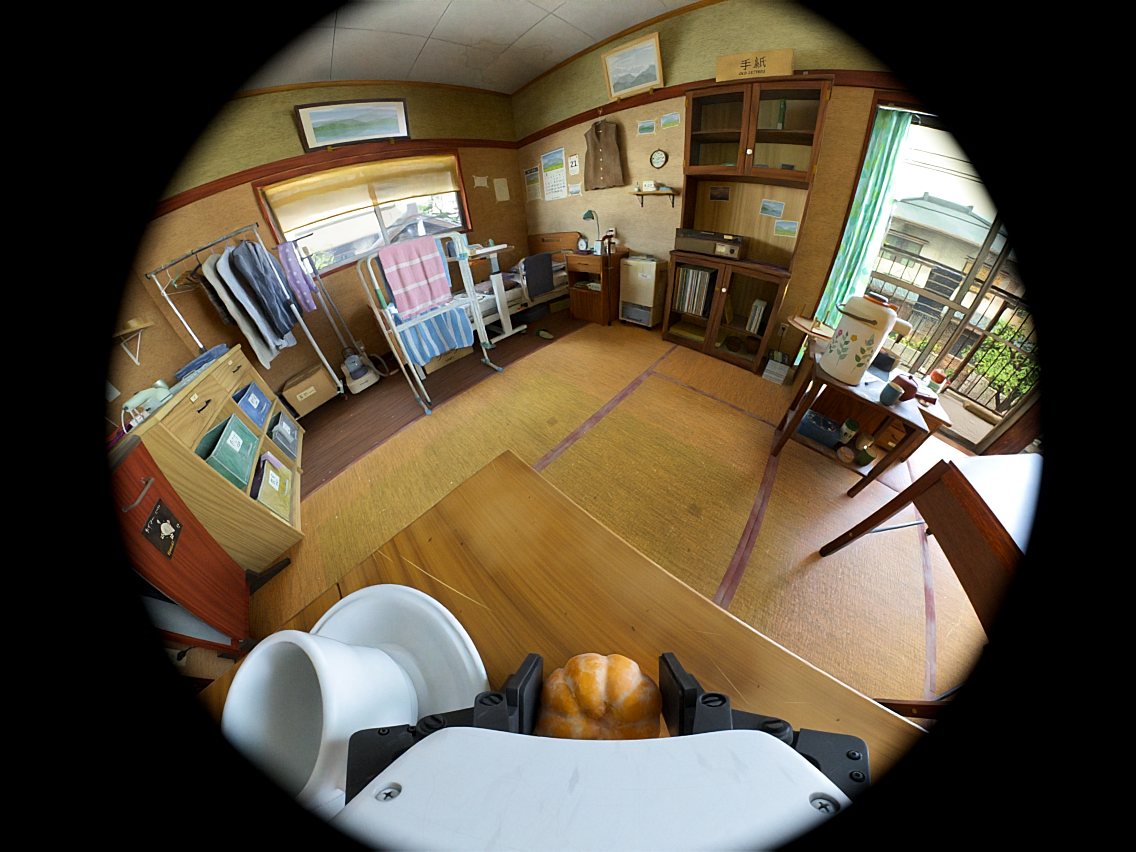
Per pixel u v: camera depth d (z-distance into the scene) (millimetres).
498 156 1889
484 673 93
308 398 1400
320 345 1591
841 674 362
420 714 78
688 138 975
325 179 1051
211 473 445
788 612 542
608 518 883
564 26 741
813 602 539
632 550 159
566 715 69
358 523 877
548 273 2038
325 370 1525
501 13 586
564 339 2018
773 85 545
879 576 516
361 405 1575
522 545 167
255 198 764
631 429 1209
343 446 1253
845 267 1007
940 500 277
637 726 64
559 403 1396
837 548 569
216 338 913
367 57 612
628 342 1911
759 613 564
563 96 1349
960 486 231
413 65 833
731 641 106
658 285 1799
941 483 280
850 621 457
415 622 114
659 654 109
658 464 1043
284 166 790
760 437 1094
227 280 685
